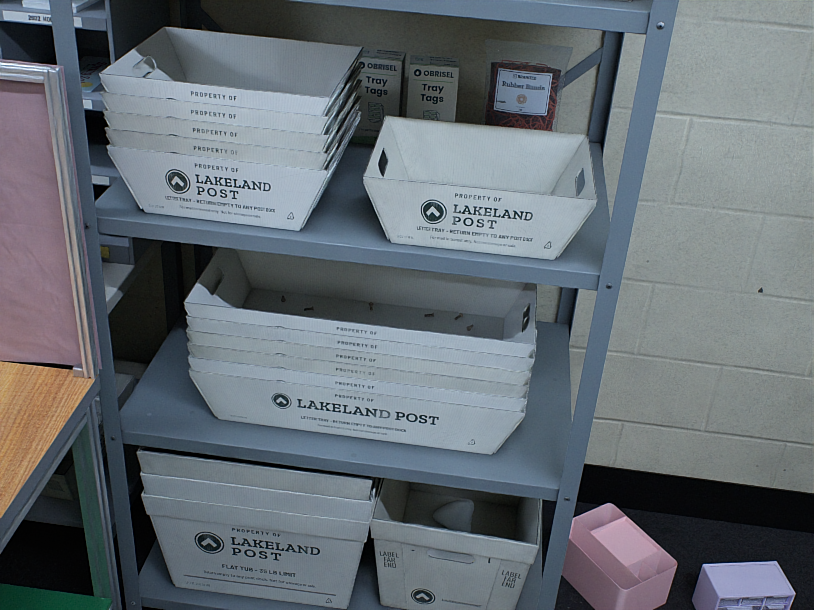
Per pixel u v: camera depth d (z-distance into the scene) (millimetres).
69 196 1506
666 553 2281
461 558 2255
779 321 2251
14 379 1674
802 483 2479
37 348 1706
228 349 1809
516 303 1977
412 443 1883
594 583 2257
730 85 1990
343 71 1754
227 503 1953
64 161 1476
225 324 1781
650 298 2265
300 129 1523
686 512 2569
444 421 1835
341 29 2036
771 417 2389
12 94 1462
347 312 1996
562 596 2311
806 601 2344
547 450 1896
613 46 1966
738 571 2247
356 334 1756
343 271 2017
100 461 1785
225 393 1870
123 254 2009
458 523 2289
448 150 1800
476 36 2006
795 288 2203
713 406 2395
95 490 1786
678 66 1984
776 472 2472
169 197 1627
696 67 1980
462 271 1593
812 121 2005
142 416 1911
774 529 2554
